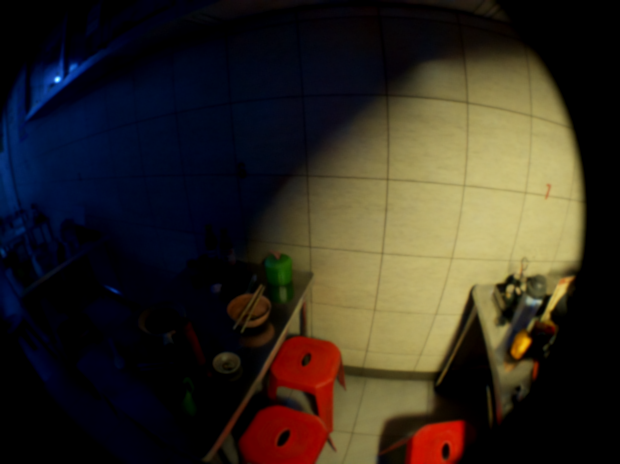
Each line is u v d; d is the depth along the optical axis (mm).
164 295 1057
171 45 1029
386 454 841
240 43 935
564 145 583
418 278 1038
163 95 1142
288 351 1119
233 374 691
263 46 913
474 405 934
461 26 622
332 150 983
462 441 511
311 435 707
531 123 639
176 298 1040
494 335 648
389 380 1304
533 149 668
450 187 868
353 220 1053
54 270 1230
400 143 884
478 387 1040
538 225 746
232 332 861
